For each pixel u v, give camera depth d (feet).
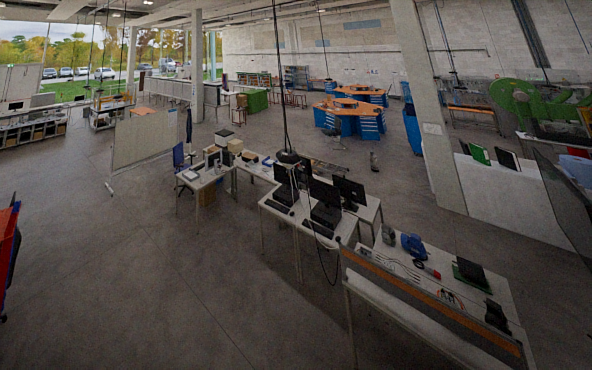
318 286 10.101
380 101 36.996
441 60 40.973
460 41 39.589
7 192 18.113
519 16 35.333
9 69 41.915
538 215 12.122
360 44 50.804
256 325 8.755
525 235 12.318
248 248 12.173
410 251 9.006
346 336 8.321
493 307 6.608
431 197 15.673
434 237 12.430
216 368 7.607
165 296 9.921
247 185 17.859
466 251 11.527
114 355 8.033
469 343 6.256
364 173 18.934
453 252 11.499
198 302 9.635
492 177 13.408
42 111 33.672
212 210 15.191
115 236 13.311
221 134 19.512
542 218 12.023
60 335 8.668
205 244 12.526
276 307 9.340
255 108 38.225
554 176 7.371
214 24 59.589
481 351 6.085
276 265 11.156
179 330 8.687
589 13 31.035
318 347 8.045
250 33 75.154
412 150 22.722
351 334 7.660
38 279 10.895
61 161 23.161
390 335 8.303
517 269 10.526
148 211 15.323
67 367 7.767
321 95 50.535
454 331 6.133
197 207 13.553
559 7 32.833
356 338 8.254
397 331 8.412
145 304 9.633
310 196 11.787
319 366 7.564
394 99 44.306
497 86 24.586
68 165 22.250
